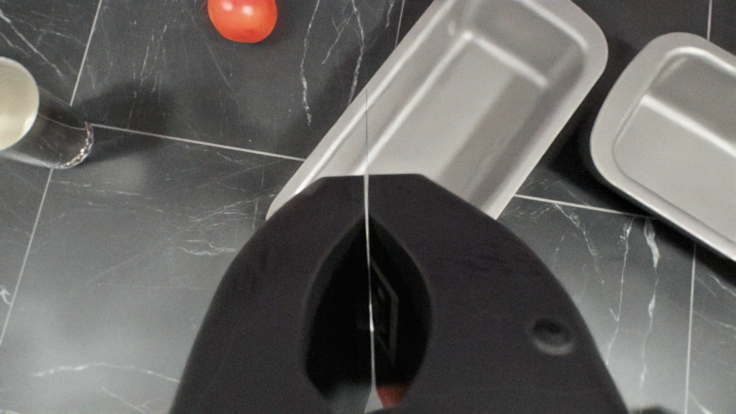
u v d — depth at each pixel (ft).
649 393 1.249
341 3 1.443
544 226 1.324
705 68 1.212
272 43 1.422
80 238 1.329
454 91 1.389
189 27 1.433
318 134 1.374
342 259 0.327
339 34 1.426
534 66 1.374
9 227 1.335
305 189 0.394
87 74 1.410
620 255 1.309
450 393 0.213
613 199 1.336
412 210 0.349
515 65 1.396
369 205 0.360
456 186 1.342
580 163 1.354
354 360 0.405
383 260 0.348
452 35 1.381
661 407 1.243
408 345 0.348
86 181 1.356
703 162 1.347
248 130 1.378
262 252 0.302
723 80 1.211
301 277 0.278
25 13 1.444
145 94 1.398
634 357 1.264
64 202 1.346
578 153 1.359
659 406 1.244
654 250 1.311
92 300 1.300
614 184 1.136
